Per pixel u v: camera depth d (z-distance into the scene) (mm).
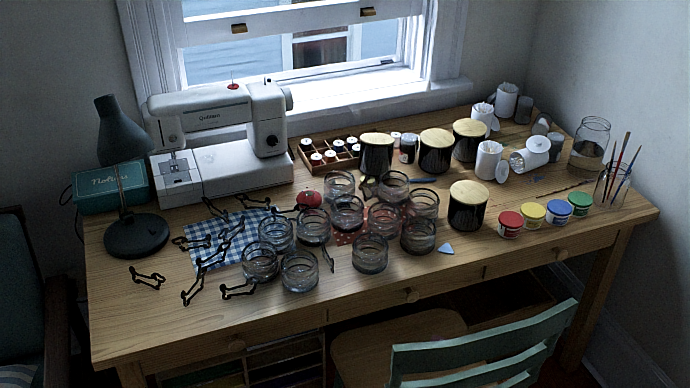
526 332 1197
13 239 1565
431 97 2124
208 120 1634
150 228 1606
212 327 1382
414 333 1743
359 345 1708
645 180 1798
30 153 1756
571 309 1236
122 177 1714
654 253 1824
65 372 1479
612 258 1849
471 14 2006
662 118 1693
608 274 1894
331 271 1519
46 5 1548
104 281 1488
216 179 1698
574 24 1945
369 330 1750
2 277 1585
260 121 1686
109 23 1626
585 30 1905
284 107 1691
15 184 1795
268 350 1883
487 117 1955
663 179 1734
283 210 1708
